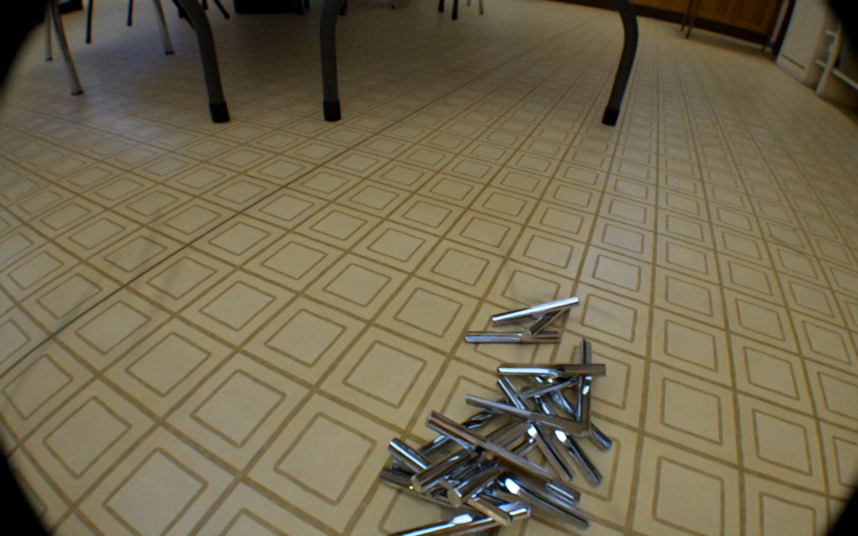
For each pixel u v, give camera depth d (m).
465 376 0.322
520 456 0.246
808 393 0.325
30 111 0.757
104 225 0.444
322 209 0.501
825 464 0.269
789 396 0.322
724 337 0.376
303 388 0.303
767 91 1.457
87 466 0.236
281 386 0.302
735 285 0.442
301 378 0.309
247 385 0.300
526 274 0.430
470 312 0.379
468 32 1.716
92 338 0.318
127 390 0.284
